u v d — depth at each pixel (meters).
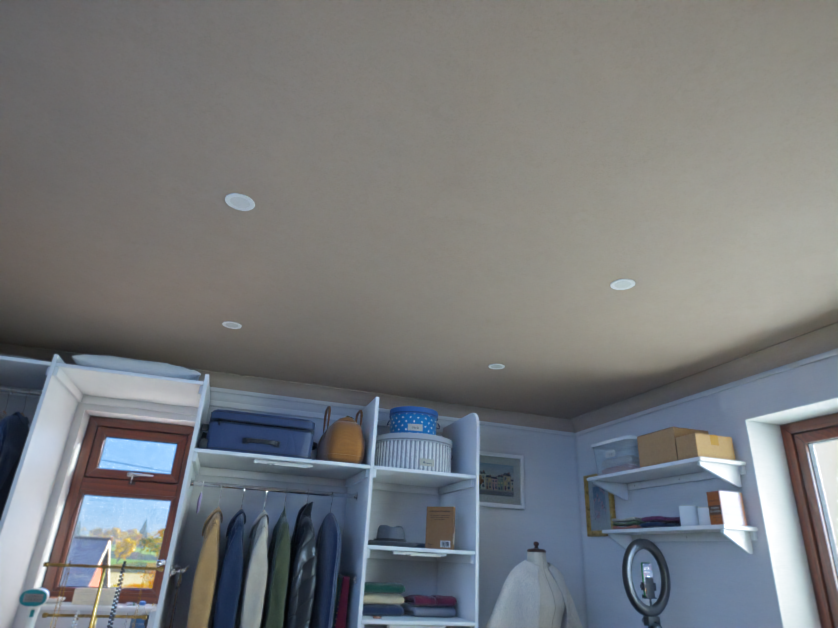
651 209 1.683
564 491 4.000
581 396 3.567
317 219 1.821
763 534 2.610
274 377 3.503
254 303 2.466
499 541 3.719
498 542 3.714
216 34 1.183
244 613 2.649
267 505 3.350
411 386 3.542
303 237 1.929
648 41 1.149
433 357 3.013
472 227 1.821
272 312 2.549
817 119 1.322
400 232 1.870
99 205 1.806
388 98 1.326
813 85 1.232
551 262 2.007
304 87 1.307
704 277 2.055
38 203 1.812
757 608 2.576
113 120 1.439
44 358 3.234
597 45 1.164
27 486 2.648
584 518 3.922
